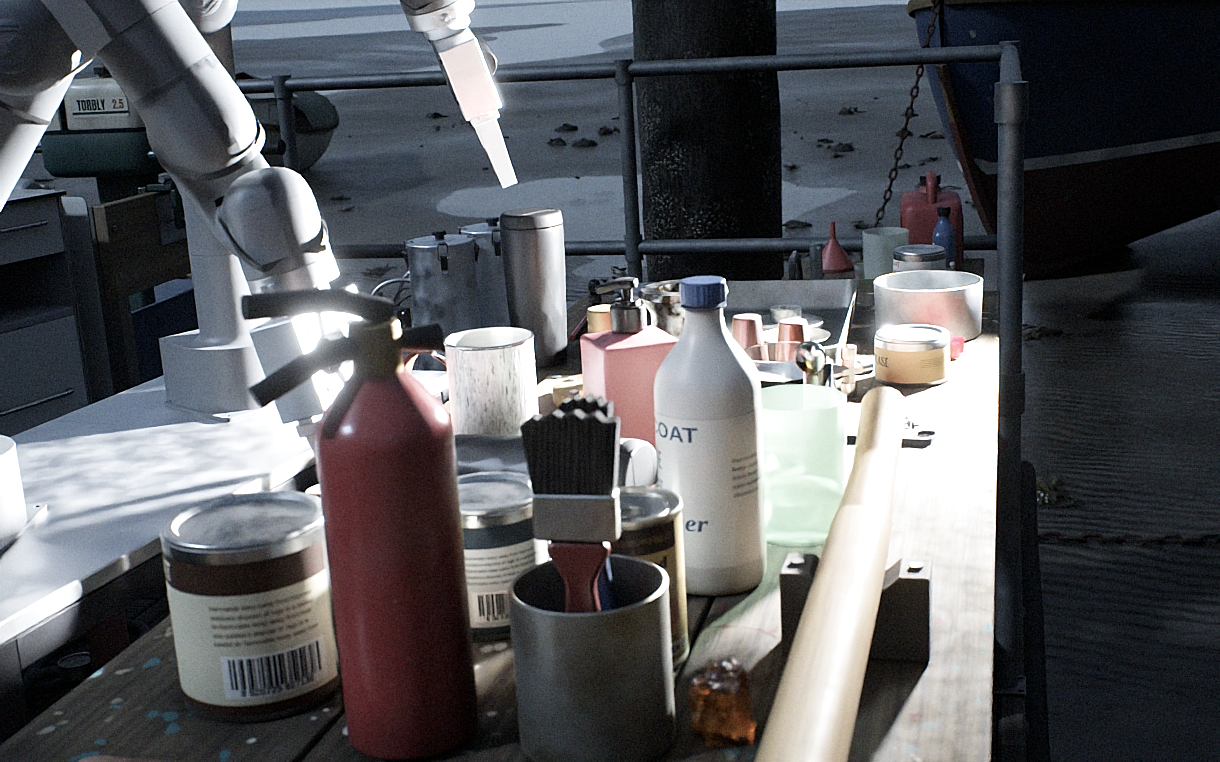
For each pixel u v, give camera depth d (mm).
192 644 959
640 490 1038
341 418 858
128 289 3838
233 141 1231
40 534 1284
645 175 4386
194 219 1598
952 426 1512
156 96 1211
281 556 945
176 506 1337
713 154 4238
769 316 2006
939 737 897
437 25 1647
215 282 1613
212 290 1615
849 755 882
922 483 1347
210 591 941
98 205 3756
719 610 1098
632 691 866
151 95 1211
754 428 1102
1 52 1170
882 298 1865
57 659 3034
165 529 969
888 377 1671
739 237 4313
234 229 1261
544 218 1800
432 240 3397
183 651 969
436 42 1664
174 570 952
